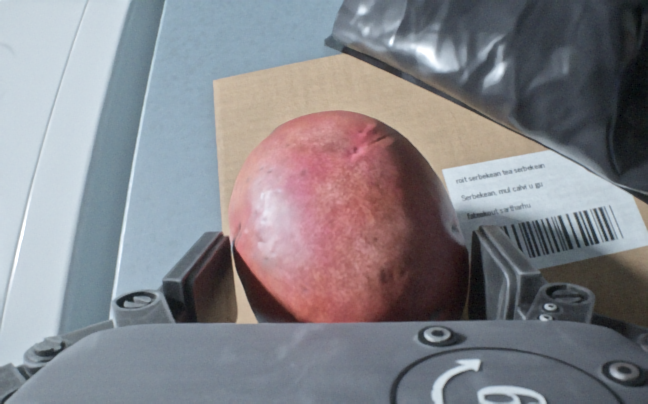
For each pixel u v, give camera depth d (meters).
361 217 0.126
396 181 0.133
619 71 0.167
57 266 0.235
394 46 0.206
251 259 0.135
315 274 0.124
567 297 0.101
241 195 0.145
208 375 0.064
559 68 0.174
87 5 0.323
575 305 0.094
